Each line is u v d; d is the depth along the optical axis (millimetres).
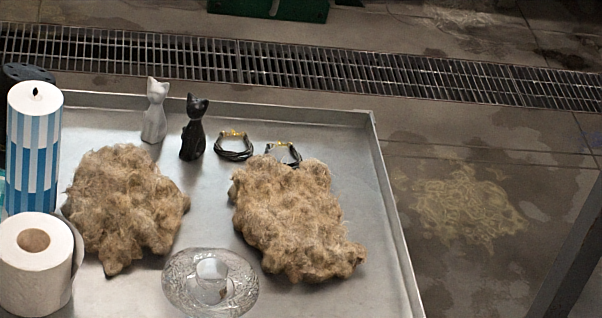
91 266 1426
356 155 1729
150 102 1692
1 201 1474
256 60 3338
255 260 1500
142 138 1645
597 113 3399
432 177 2968
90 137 1628
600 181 2015
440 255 2729
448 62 3446
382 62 3366
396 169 2963
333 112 1759
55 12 3212
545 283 2221
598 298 2723
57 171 1443
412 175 2957
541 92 3447
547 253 2819
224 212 1562
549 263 2790
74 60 3240
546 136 3237
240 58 3223
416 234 2772
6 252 1287
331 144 1737
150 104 1694
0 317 1326
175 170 1611
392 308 1482
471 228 2835
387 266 1545
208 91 3062
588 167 3159
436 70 3409
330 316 1447
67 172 1558
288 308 1442
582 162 3172
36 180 1412
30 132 1353
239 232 1536
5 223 1323
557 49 3657
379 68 3427
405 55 3425
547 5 3889
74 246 1359
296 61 3300
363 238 1580
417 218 2822
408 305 1493
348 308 1465
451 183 2965
